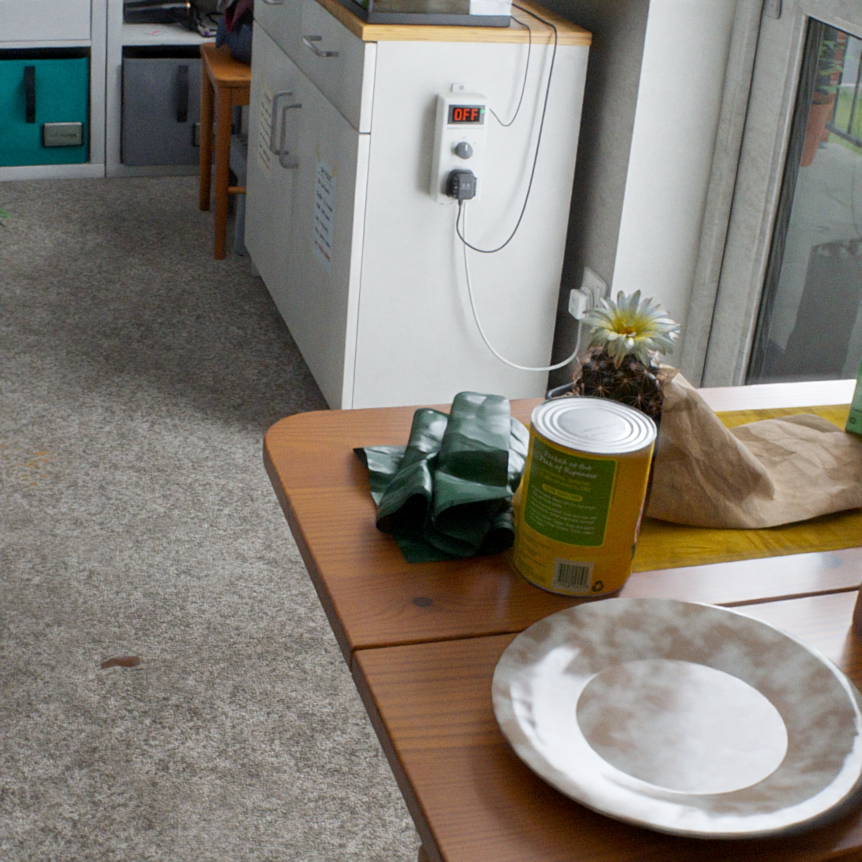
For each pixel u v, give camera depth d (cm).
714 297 241.0
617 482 85.3
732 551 95.2
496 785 72.5
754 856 68.9
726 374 240.0
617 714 77.4
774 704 79.1
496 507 93.7
